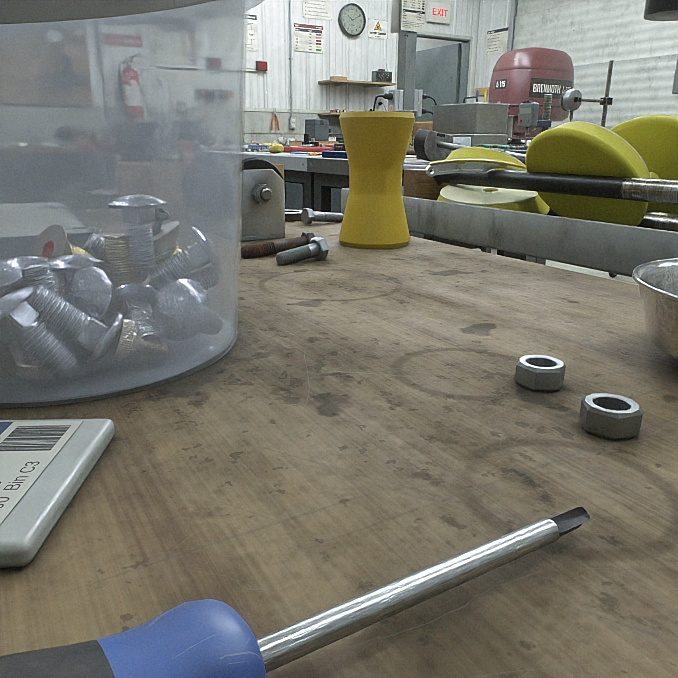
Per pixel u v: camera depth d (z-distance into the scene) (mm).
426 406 252
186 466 205
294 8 5857
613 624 139
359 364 299
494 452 215
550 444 221
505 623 139
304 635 118
